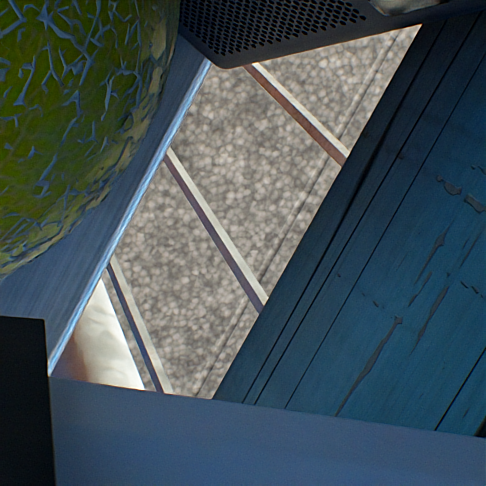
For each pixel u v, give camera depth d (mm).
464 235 255
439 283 257
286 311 311
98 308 812
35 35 220
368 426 51
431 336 253
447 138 274
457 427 235
